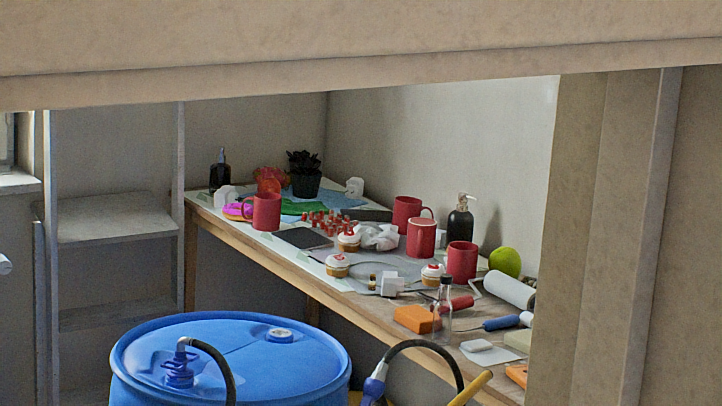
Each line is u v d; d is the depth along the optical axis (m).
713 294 0.595
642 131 0.602
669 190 0.609
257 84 0.436
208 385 3.076
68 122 4.487
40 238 4.373
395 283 3.895
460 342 3.660
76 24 0.389
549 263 0.677
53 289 4.372
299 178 4.678
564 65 0.498
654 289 0.622
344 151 4.905
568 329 0.670
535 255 4.142
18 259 4.520
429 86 4.479
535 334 0.690
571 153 0.657
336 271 4.022
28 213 4.497
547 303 0.680
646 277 0.617
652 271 0.618
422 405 4.670
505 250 4.065
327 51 0.433
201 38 0.410
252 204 4.573
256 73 0.435
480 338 3.695
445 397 4.563
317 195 4.751
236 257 4.942
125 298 4.757
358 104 4.809
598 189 0.627
